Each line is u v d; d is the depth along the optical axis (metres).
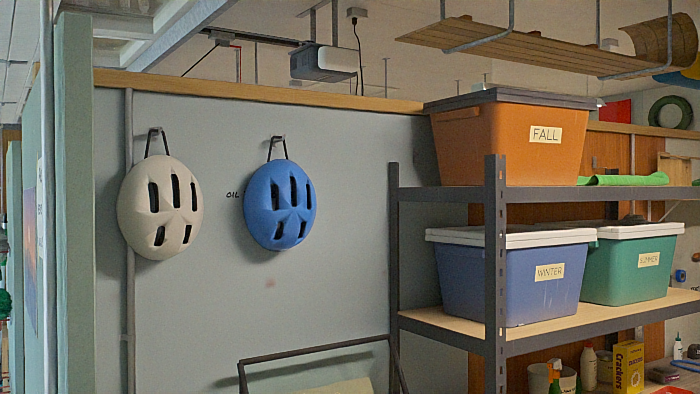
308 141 1.636
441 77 5.141
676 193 1.881
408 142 1.836
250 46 4.008
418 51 4.176
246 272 1.535
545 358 2.219
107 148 1.341
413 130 1.847
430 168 1.888
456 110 1.653
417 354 1.865
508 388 2.106
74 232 0.779
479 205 2.015
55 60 0.845
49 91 0.798
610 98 6.167
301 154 1.624
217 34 2.734
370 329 1.761
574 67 2.468
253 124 1.542
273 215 1.454
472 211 1.996
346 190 1.708
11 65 2.365
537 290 1.611
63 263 0.783
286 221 1.470
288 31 3.636
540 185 1.633
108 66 2.452
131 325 1.353
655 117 5.687
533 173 1.610
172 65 4.599
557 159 1.653
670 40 2.406
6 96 3.127
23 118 1.681
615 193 1.692
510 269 1.536
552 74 5.031
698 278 2.863
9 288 3.318
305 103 1.603
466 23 1.809
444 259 1.722
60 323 0.827
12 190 2.680
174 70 4.789
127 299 1.354
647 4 3.140
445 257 1.717
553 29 3.620
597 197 1.643
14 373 2.702
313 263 1.648
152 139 1.395
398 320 1.758
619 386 2.134
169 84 1.394
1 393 2.764
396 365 1.675
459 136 1.656
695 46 2.597
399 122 1.816
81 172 0.784
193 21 1.725
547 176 1.640
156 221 1.279
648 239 1.894
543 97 1.586
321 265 1.663
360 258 1.738
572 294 1.707
